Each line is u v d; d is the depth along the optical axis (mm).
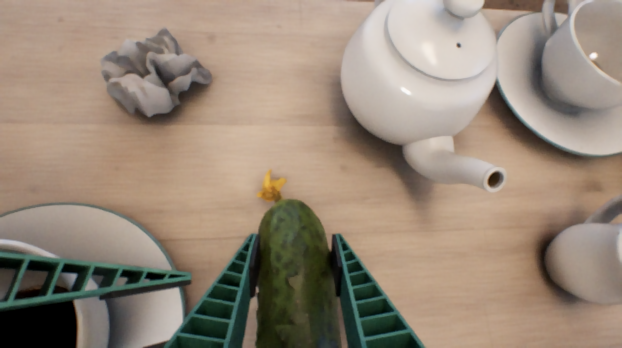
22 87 248
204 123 256
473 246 251
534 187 274
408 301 232
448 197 261
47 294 115
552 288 248
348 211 248
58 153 235
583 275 216
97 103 251
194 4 291
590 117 292
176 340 119
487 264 248
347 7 312
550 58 267
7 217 200
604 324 244
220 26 287
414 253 243
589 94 253
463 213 258
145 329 195
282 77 278
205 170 244
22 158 231
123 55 239
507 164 278
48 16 270
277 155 255
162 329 193
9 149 232
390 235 246
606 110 296
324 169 256
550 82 273
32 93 247
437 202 259
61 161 234
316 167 256
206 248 227
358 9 313
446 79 190
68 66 258
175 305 196
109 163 237
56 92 250
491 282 243
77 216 206
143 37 274
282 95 273
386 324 133
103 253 206
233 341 125
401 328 129
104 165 237
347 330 149
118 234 207
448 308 234
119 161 239
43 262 119
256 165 250
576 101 266
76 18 272
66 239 205
